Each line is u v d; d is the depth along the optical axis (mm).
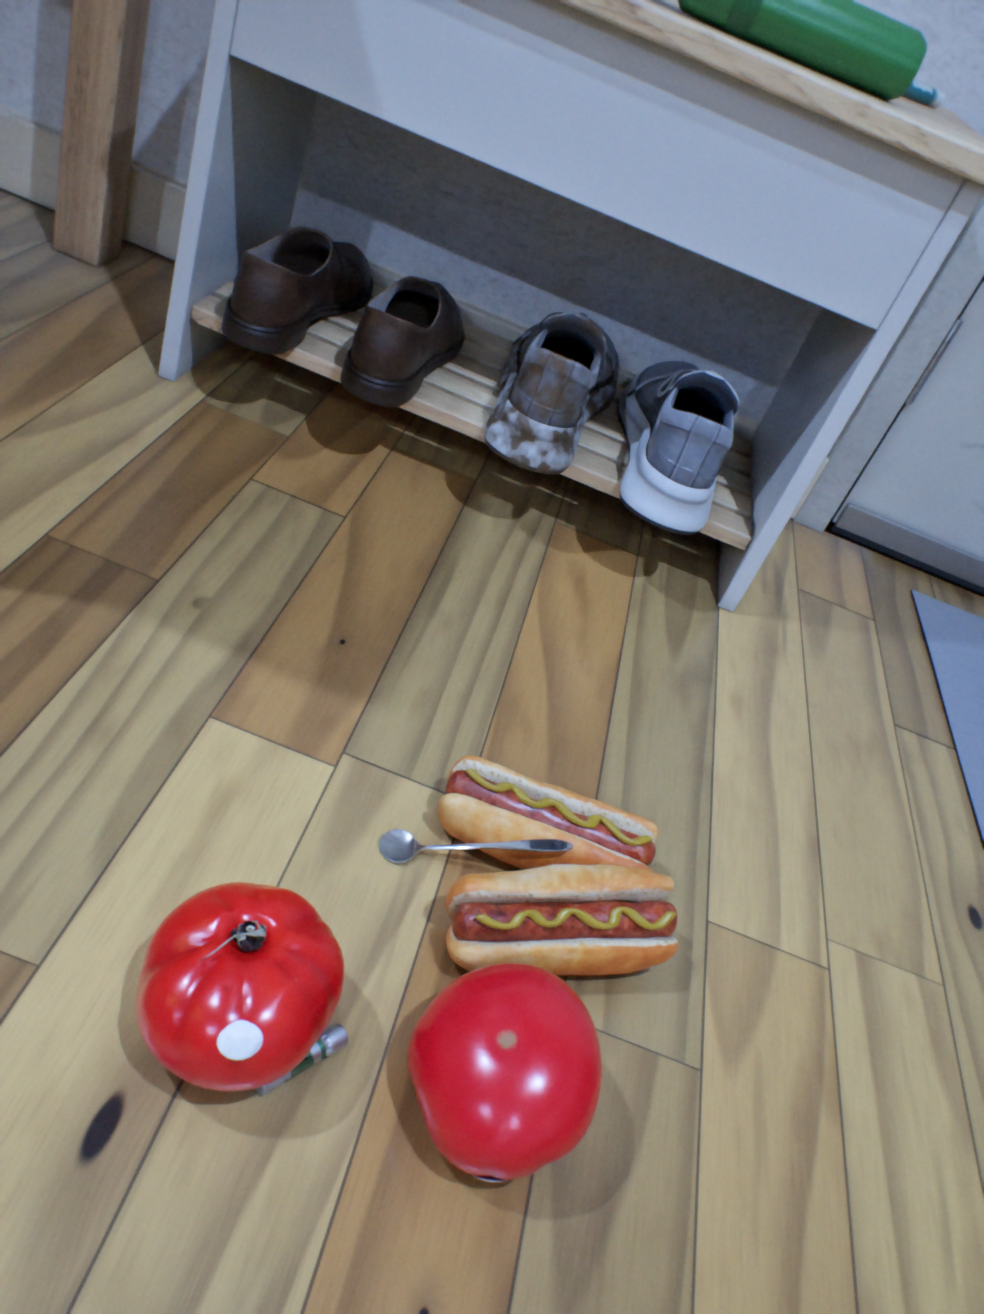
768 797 852
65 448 894
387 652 830
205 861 624
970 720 1048
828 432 940
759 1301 534
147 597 785
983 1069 705
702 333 1193
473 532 1012
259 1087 524
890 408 1184
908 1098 665
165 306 1159
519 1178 541
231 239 1036
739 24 792
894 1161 625
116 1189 474
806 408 1023
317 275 990
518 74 831
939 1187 622
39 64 1169
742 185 844
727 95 811
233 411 1035
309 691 766
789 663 1024
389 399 965
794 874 791
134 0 1029
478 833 680
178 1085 519
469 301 1223
